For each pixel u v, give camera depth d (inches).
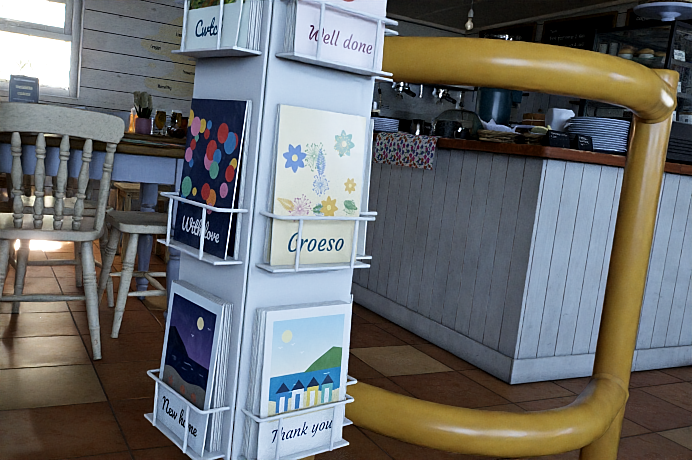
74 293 124.83
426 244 121.47
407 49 44.74
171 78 222.55
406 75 45.45
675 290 117.23
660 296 115.48
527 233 99.33
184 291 29.21
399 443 76.55
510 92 132.48
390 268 131.70
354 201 28.97
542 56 42.31
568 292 104.20
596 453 58.68
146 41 216.81
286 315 27.45
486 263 107.06
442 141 115.06
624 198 56.79
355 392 48.80
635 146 55.98
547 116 116.54
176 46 221.56
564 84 42.96
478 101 133.83
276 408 27.65
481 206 108.58
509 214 102.82
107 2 209.27
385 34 30.67
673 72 54.59
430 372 102.57
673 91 54.62
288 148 26.36
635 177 55.96
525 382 102.31
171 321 29.96
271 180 26.32
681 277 117.43
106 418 74.53
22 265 108.72
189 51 27.41
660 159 55.47
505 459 75.48
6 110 82.06
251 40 25.54
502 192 104.35
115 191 186.47
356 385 49.39
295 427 28.44
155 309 120.20
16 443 66.76
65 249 163.96
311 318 28.34
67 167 93.08
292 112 26.29
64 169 86.67
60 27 209.94
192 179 28.89
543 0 217.48
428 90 165.03
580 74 42.74
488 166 107.41
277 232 26.46
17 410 74.07
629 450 81.78
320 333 28.77
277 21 25.49
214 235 27.23
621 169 105.28
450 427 45.56
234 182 26.31
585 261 104.87
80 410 75.82
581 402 50.80
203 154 28.29
